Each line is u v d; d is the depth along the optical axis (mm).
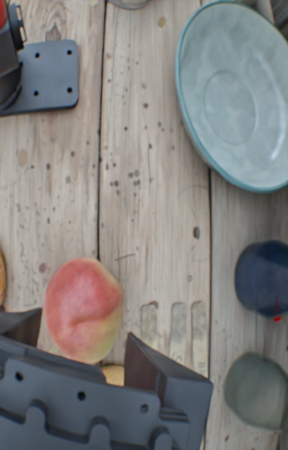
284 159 359
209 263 367
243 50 375
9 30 181
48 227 325
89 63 346
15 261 314
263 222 389
